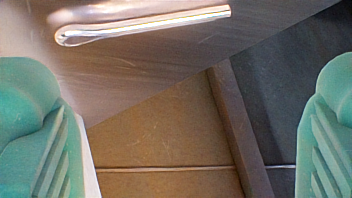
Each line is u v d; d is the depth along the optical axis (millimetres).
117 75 395
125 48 359
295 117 1330
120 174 979
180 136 1094
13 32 314
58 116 116
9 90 109
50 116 116
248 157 1153
